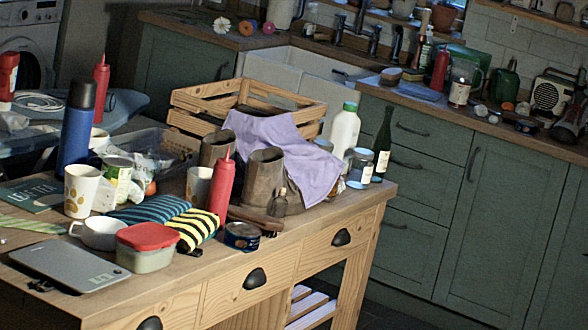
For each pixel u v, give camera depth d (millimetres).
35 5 5341
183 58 5150
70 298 2324
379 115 4732
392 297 4907
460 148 4586
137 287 2445
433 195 4682
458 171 4605
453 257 4673
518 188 4504
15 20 5252
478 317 4661
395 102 4650
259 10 5569
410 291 4789
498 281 4604
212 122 3431
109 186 2788
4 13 5169
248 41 5011
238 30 5176
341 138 3470
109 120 3480
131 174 2934
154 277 2512
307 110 3479
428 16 4985
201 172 2944
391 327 4735
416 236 4746
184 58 5147
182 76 5167
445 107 4589
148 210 2714
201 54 5102
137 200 2924
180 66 5164
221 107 3294
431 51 5107
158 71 5225
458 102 4608
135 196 2915
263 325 3194
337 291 4979
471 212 4614
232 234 2759
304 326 3431
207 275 2647
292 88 4860
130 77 6015
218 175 2811
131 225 2696
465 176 4594
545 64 4959
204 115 3459
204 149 2982
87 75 5849
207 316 2762
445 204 4654
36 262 2408
